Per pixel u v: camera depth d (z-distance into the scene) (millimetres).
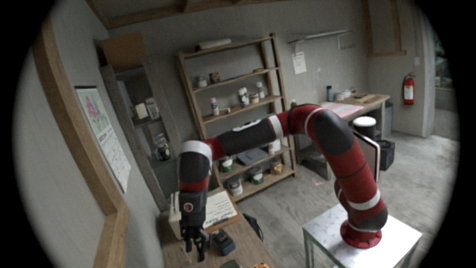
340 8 2799
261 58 2474
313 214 2052
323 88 2990
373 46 3069
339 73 3060
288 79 2702
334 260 867
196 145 545
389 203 1875
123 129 1129
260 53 2453
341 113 2300
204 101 2310
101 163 538
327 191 2323
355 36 3040
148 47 1952
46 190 307
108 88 1050
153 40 1955
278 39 2507
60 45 557
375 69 3189
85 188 463
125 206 603
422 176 2048
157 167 1326
